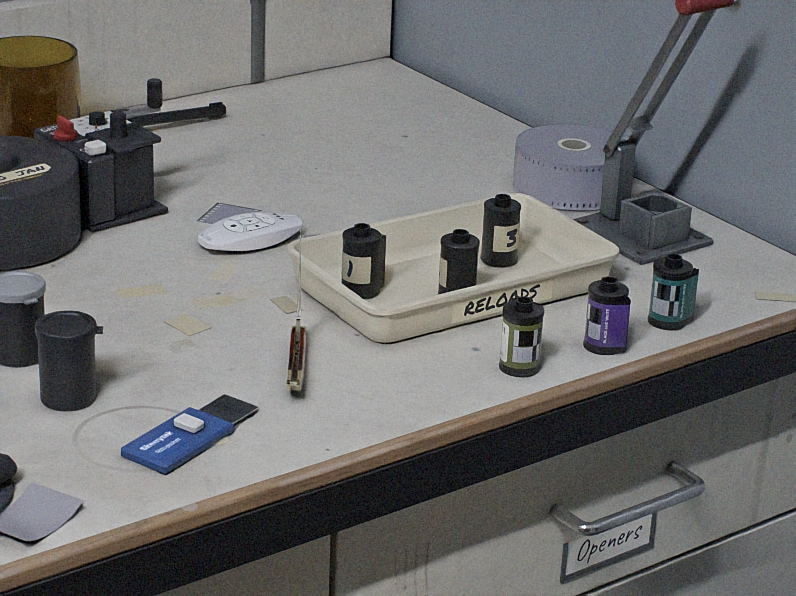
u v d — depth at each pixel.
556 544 1.272
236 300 1.310
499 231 1.354
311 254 1.334
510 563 1.252
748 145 1.443
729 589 1.405
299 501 1.092
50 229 1.338
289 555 1.134
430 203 1.471
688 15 1.323
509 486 1.225
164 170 1.509
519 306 1.216
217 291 1.321
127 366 1.220
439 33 1.720
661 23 1.489
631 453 1.283
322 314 1.296
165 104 1.638
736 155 1.456
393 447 1.121
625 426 1.234
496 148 1.578
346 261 1.303
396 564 1.190
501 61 1.658
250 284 1.333
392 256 1.368
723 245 1.423
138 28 1.605
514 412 1.169
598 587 1.322
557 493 1.254
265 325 1.278
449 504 1.198
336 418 1.171
